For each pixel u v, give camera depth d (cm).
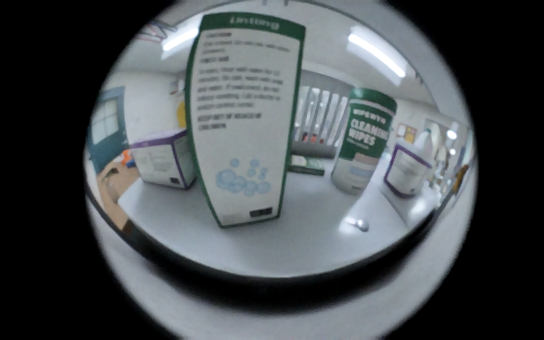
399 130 177.3
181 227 10.0
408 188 17.6
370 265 64.1
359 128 15.4
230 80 5.3
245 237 11.6
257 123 7.6
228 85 5.4
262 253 10.2
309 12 32.9
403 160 18.4
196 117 5.7
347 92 23.1
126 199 7.4
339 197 19.6
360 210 16.6
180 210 12.2
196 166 7.3
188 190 16.2
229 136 7.3
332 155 35.3
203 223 11.8
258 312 8.1
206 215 13.0
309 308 9.5
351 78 187.6
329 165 31.6
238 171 9.0
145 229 6.7
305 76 21.5
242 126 7.3
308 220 14.8
